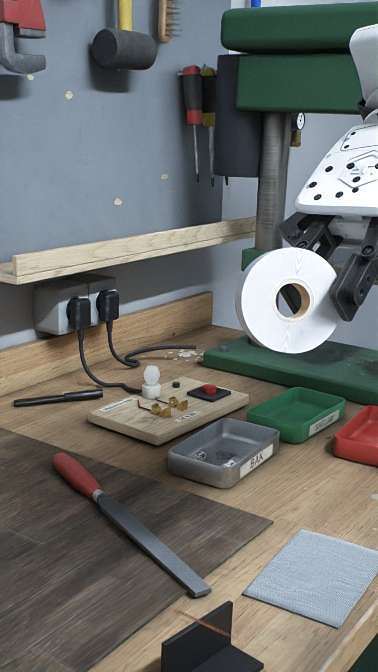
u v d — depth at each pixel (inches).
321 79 49.16
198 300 65.63
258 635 27.44
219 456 41.42
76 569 30.71
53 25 46.57
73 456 40.71
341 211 23.74
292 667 25.90
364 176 24.08
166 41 53.38
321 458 41.90
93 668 25.53
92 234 52.69
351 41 24.81
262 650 26.68
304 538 33.65
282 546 33.18
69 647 26.25
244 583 30.46
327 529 34.68
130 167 54.65
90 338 55.19
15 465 39.46
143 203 56.55
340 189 24.18
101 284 52.84
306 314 22.91
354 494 38.01
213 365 55.80
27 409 47.28
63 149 49.08
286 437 43.50
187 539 33.16
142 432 42.70
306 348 22.97
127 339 58.68
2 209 45.92
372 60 24.84
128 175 54.63
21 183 46.76
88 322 51.00
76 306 50.01
